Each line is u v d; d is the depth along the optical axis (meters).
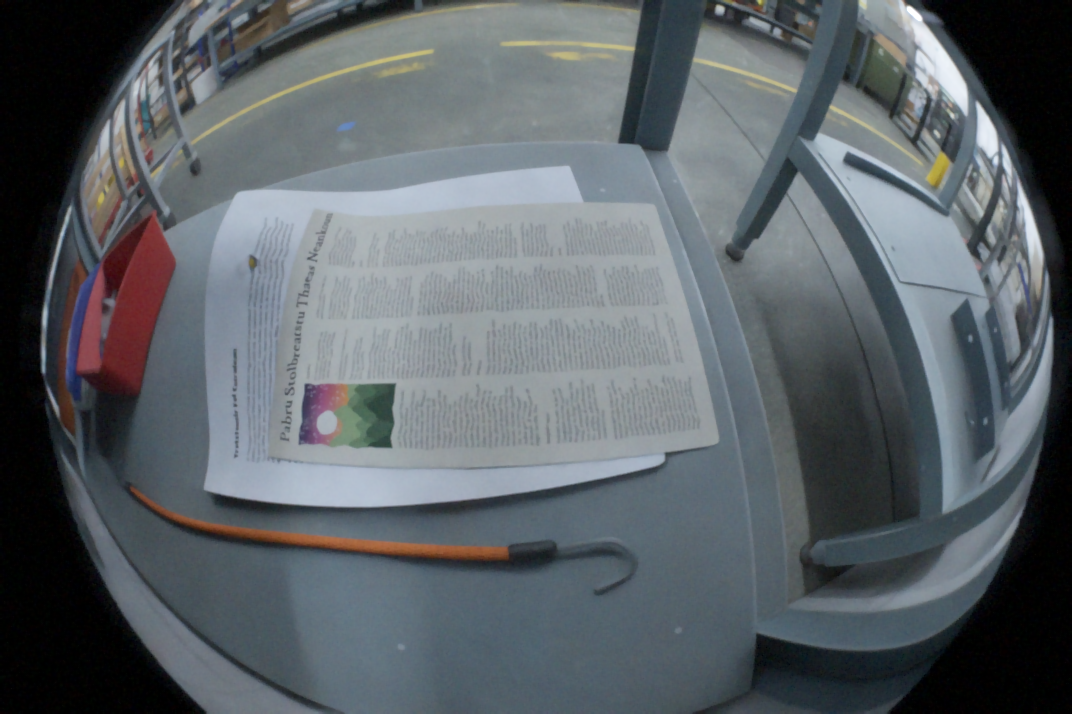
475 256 0.282
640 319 0.263
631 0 1.801
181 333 0.243
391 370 0.238
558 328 0.257
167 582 0.117
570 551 0.194
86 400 0.146
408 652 0.156
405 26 1.329
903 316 0.243
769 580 0.197
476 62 0.978
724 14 2.074
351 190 0.322
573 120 0.791
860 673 0.063
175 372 0.224
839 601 0.262
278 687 0.125
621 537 0.198
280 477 0.197
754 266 0.608
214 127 0.986
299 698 0.125
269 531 0.175
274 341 0.232
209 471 0.185
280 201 0.261
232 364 0.216
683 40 0.268
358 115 0.823
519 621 0.172
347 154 0.730
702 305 0.273
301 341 0.238
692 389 0.241
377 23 1.468
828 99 0.295
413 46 1.113
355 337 0.247
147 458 0.178
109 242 0.400
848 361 0.528
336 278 0.262
